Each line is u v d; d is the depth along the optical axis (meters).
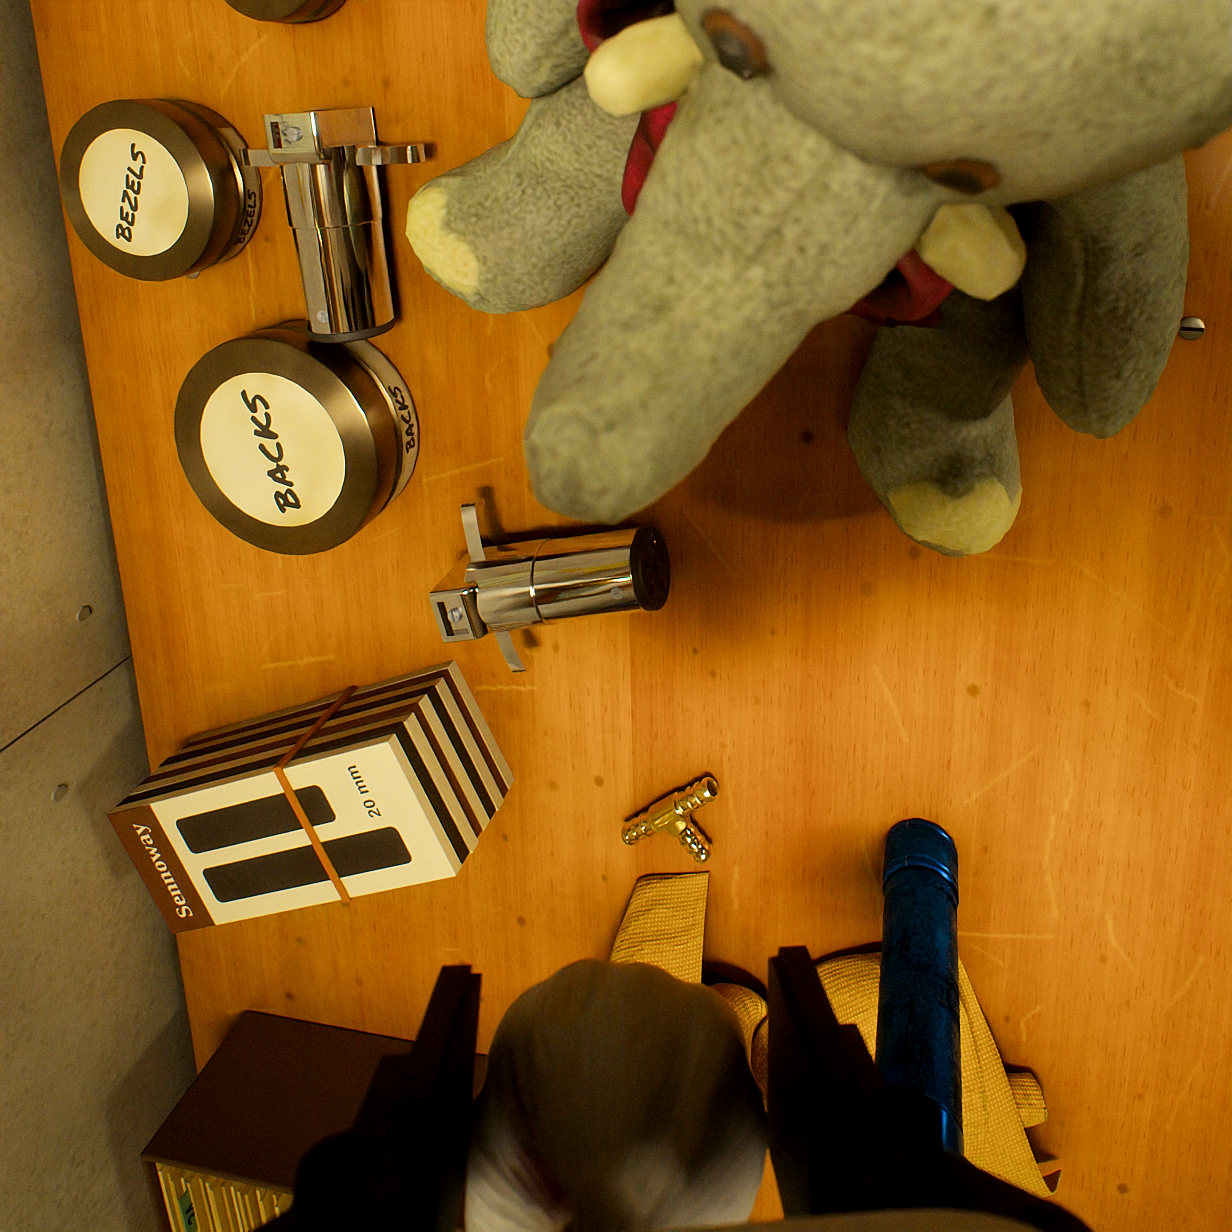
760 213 0.131
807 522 0.322
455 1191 0.138
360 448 0.320
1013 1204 0.115
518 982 0.398
